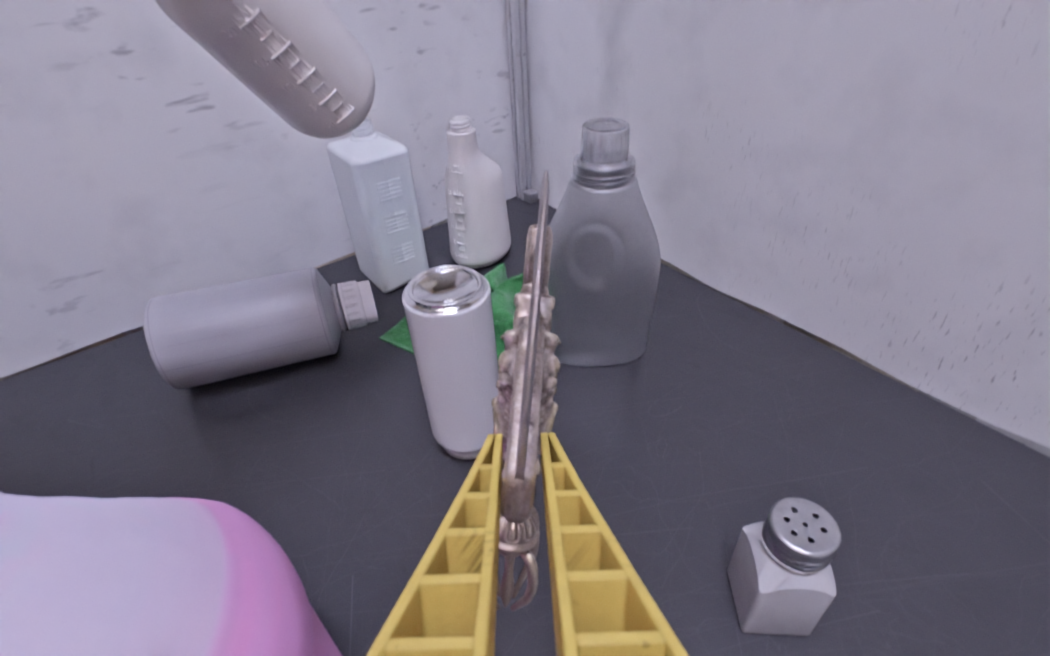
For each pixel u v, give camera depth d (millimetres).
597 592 90
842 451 470
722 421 503
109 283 623
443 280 412
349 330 640
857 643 348
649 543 409
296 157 680
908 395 520
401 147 618
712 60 562
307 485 464
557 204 876
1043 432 462
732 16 525
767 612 335
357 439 504
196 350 512
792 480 449
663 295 672
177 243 645
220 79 591
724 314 636
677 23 578
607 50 673
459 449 461
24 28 487
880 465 457
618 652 76
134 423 532
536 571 205
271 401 549
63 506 151
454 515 109
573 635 77
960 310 470
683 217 681
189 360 513
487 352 413
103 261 609
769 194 570
